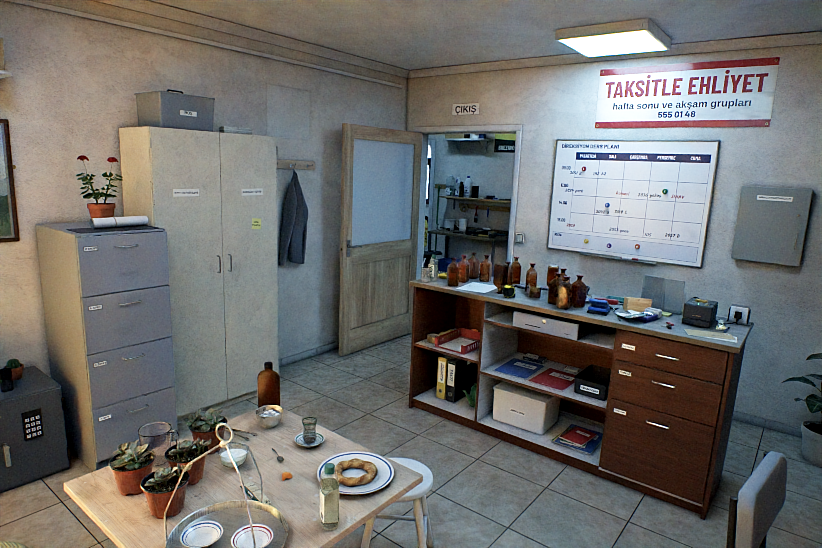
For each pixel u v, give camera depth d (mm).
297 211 4314
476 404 3506
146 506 1521
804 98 3369
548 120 4459
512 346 3780
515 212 4754
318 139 4519
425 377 3950
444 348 3663
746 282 3712
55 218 3052
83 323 2702
